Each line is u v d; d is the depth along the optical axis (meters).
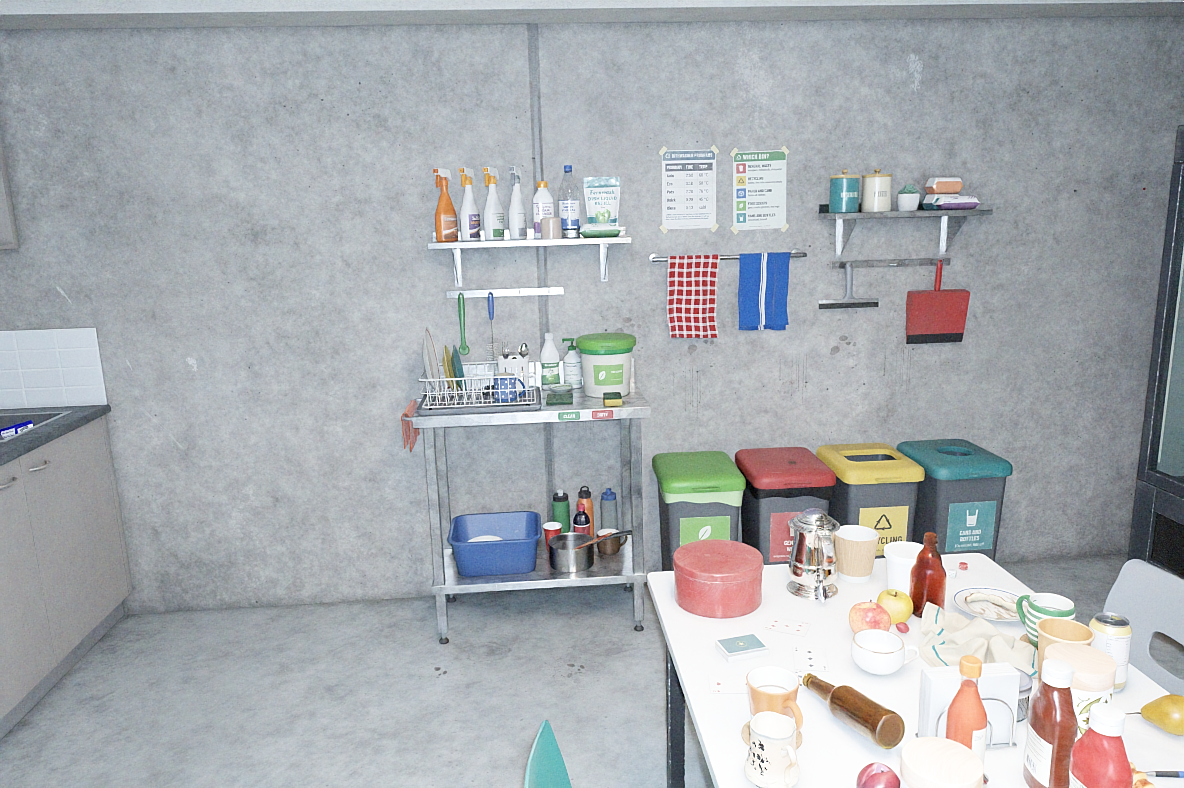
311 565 3.577
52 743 2.692
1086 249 3.558
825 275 3.492
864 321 3.547
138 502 3.461
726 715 1.488
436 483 3.106
